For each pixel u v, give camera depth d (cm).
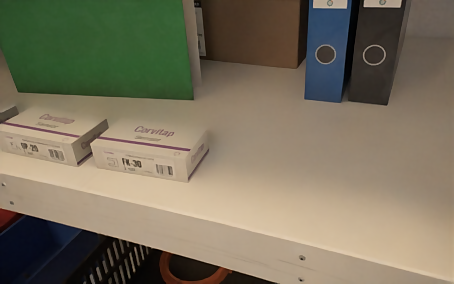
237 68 68.2
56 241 98.3
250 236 35.2
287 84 61.2
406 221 34.7
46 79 61.4
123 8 53.0
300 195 38.3
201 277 86.5
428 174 40.2
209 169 42.9
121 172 43.4
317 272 34.3
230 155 45.0
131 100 59.3
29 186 44.3
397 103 53.6
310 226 34.7
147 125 45.6
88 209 42.4
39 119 48.3
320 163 42.7
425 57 67.0
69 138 43.9
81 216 43.5
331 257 32.8
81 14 54.7
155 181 41.6
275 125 50.4
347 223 34.8
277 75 64.5
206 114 54.1
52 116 48.8
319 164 42.5
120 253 79.6
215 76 65.7
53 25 56.5
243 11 65.1
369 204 36.8
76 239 83.4
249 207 37.2
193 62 60.2
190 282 83.5
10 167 45.5
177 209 37.6
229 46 69.2
